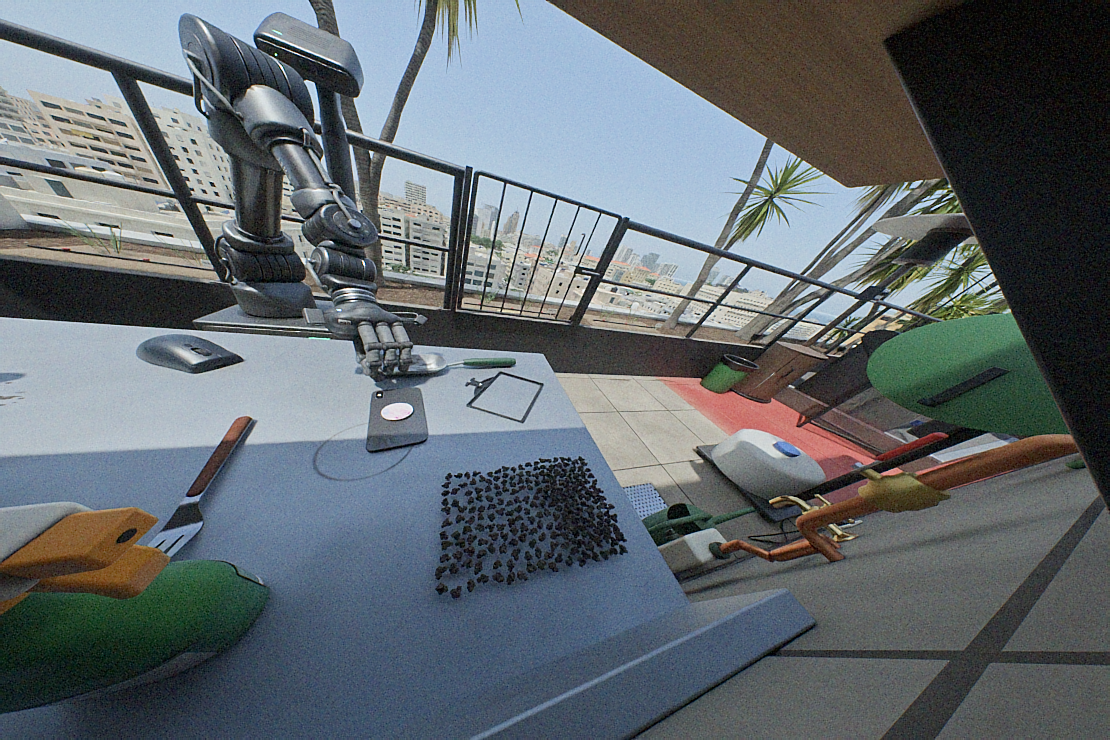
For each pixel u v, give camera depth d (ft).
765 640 0.468
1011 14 0.187
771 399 8.469
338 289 1.248
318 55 1.431
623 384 7.243
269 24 1.373
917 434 2.898
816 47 0.269
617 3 0.272
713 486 4.319
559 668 0.505
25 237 4.072
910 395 1.962
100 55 2.312
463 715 0.409
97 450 0.790
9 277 3.186
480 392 1.510
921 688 0.268
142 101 2.559
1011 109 0.182
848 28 0.244
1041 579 0.423
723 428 6.178
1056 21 0.171
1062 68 0.168
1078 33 0.165
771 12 0.246
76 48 2.263
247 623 0.520
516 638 0.613
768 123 0.402
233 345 1.419
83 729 0.413
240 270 1.862
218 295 3.844
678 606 0.745
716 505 3.958
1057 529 0.613
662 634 0.507
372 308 1.220
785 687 0.345
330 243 1.257
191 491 0.710
